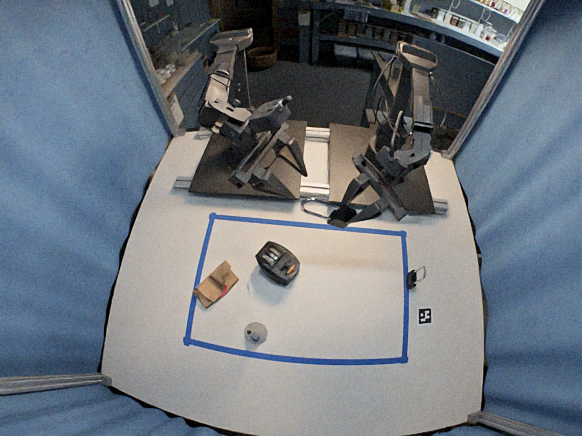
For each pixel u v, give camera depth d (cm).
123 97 58.2
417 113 38.9
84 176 50.7
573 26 18.0
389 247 71.0
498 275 54.9
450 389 48.5
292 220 75.8
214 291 64.6
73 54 33.2
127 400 45.8
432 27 193.0
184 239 73.3
